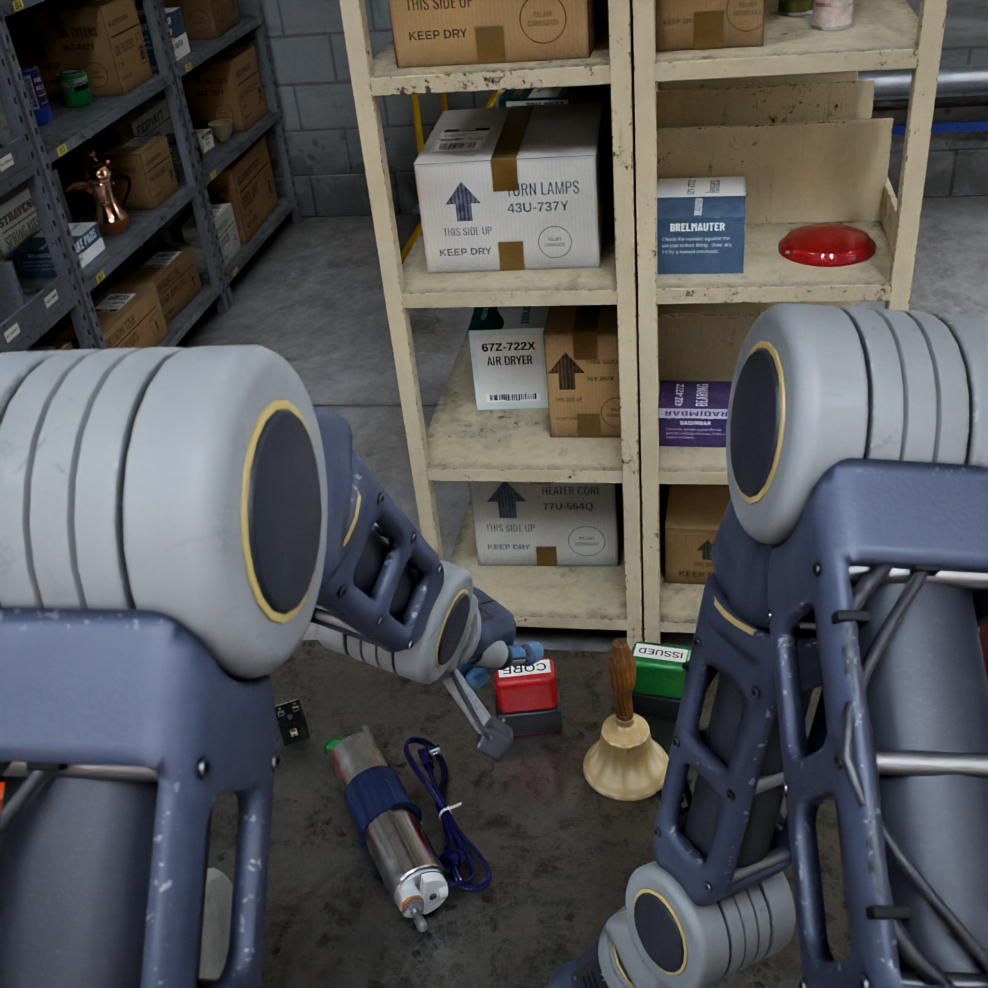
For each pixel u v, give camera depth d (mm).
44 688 289
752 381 451
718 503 2560
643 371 2135
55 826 291
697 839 595
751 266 2085
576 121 2213
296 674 1210
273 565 313
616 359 2276
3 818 288
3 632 294
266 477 309
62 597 294
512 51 1896
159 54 3884
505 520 2620
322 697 1176
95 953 286
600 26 2033
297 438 334
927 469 406
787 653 432
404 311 2148
